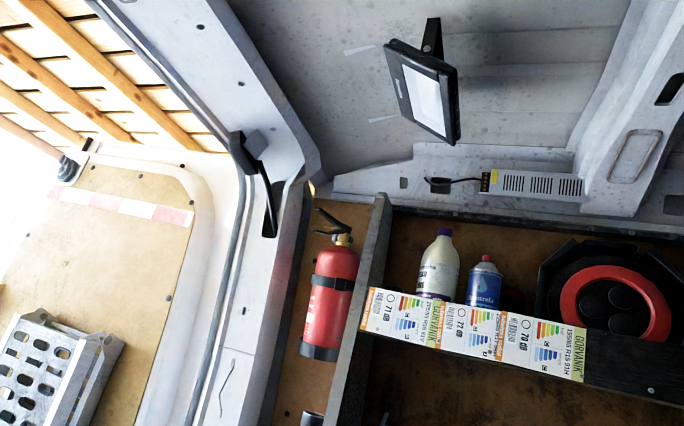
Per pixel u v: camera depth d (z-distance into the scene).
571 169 0.859
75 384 0.983
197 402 0.908
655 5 0.508
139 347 1.088
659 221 0.806
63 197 1.385
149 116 2.400
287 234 0.984
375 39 0.701
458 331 0.728
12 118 3.141
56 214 1.364
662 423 0.736
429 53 0.578
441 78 0.563
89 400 1.028
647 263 0.754
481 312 0.730
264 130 0.865
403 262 0.961
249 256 0.975
